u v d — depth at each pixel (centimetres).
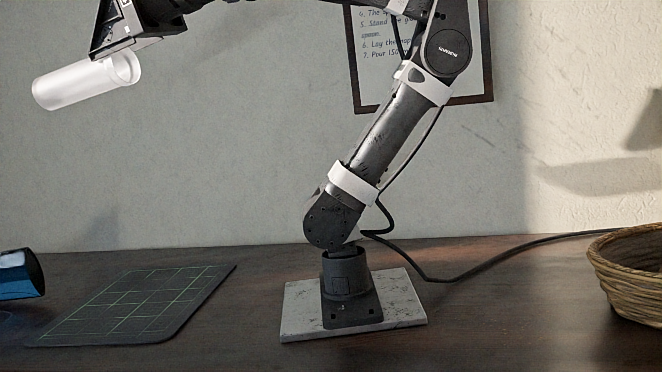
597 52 98.1
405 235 112.8
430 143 107.7
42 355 80.3
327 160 112.9
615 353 64.2
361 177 78.2
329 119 111.0
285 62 110.4
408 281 87.4
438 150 107.7
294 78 110.7
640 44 96.4
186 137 118.5
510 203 106.9
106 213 126.8
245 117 114.7
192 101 116.4
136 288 100.6
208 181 119.6
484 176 106.9
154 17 75.9
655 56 96.3
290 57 110.0
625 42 96.8
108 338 82.4
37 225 131.6
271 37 109.9
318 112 111.2
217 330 81.5
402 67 77.5
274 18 109.0
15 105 125.8
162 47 115.3
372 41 104.5
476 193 107.9
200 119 116.9
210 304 90.8
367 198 78.2
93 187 126.0
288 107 112.3
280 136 113.9
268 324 81.5
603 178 102.4
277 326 80.5
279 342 75.9
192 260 113.0
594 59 98.4
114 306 93.8
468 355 67.3
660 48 95.9
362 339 74.1
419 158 108.8
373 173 78.3
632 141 100.0
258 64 111.7
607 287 70.7
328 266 81.0
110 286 103.1
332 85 109.4
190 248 120.8
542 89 101.3
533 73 101.1
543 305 77.3
